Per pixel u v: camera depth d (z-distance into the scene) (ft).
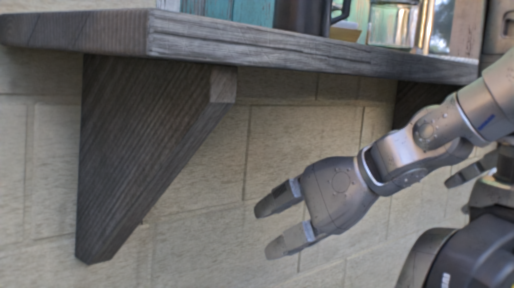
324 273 4.024
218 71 1.681
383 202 4.557
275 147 3.342
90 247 2.268
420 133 1.596
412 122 1.656
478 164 2.999
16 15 1.858
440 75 2.569
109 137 2.123
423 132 1.588
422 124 1.598
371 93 4.119
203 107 1.694
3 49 2.023
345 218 1.780
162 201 2.722
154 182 1.949
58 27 1.623
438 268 1.812
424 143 1.587
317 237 1.886
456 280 1.758
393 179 1.675
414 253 1.903
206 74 1.677
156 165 1.893
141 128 1.954
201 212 2.964
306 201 1.904
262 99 3.190
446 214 5.702
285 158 3.437
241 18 2.987
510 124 1.465
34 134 2.174
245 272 3.310
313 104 3.595
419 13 11.636
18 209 2.167
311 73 3.502
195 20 1.381
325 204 1.832
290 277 3.714
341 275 4.221
